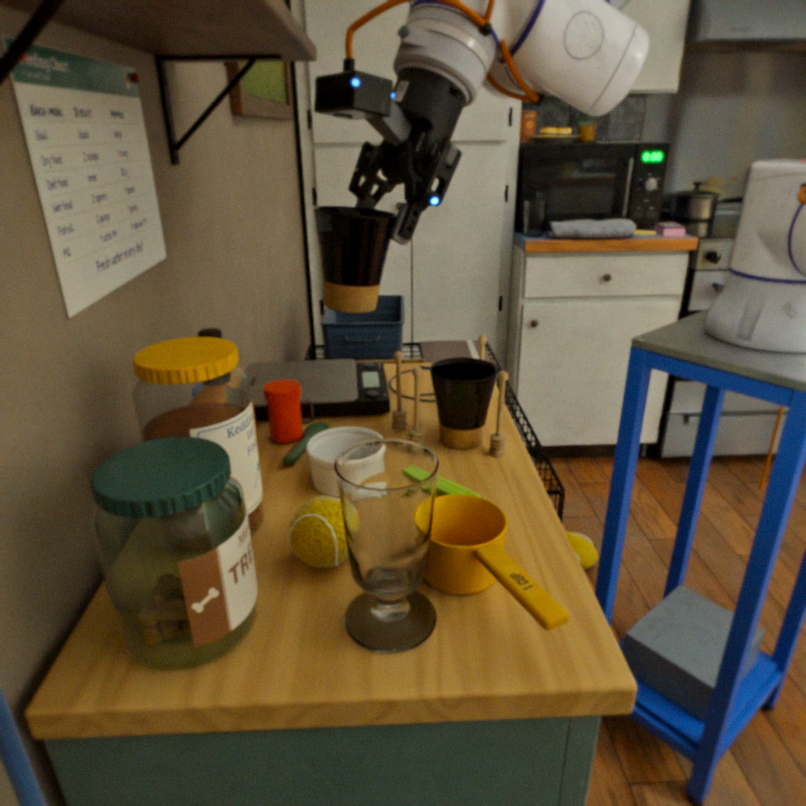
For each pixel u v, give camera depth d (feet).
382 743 1.568
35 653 1.608
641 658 4.450
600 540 6.849
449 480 2.302
